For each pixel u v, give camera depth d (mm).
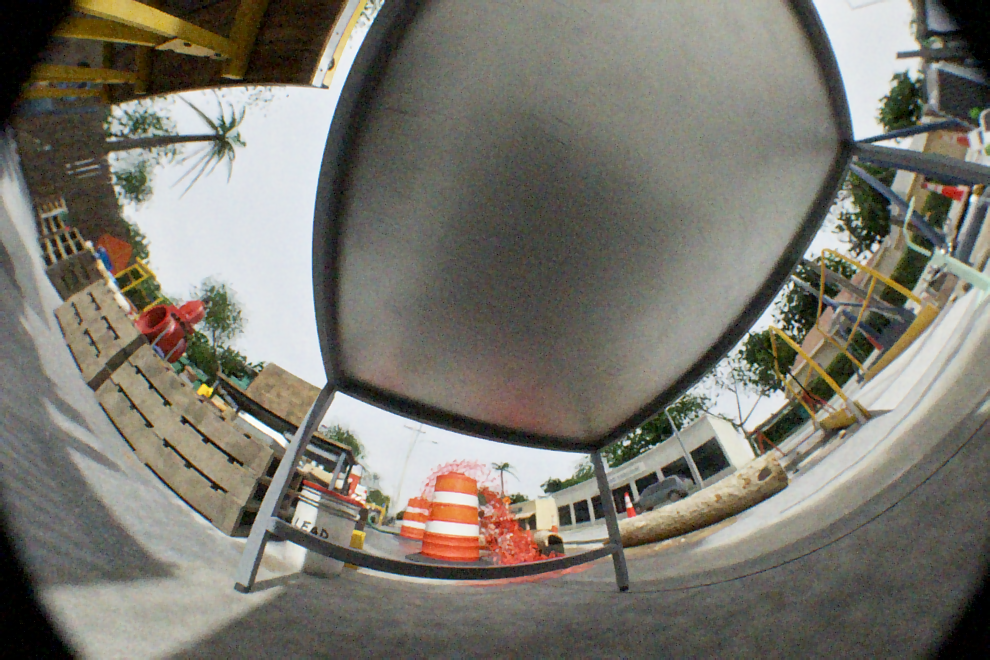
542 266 401
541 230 358
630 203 318
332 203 276
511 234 363
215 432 330
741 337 480
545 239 368
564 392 644
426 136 250
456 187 309
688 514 918
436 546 1208
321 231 294
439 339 507
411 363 558
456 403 673
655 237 353
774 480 508
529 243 373
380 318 466
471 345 519
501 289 430
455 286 423
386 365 565
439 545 1216
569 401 678
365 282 407
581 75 184
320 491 521
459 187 309
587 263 395
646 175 281
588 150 267
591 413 738
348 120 187
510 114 235
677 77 148
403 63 160
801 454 763
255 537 142
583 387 633
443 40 142
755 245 324
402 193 306
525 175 299
